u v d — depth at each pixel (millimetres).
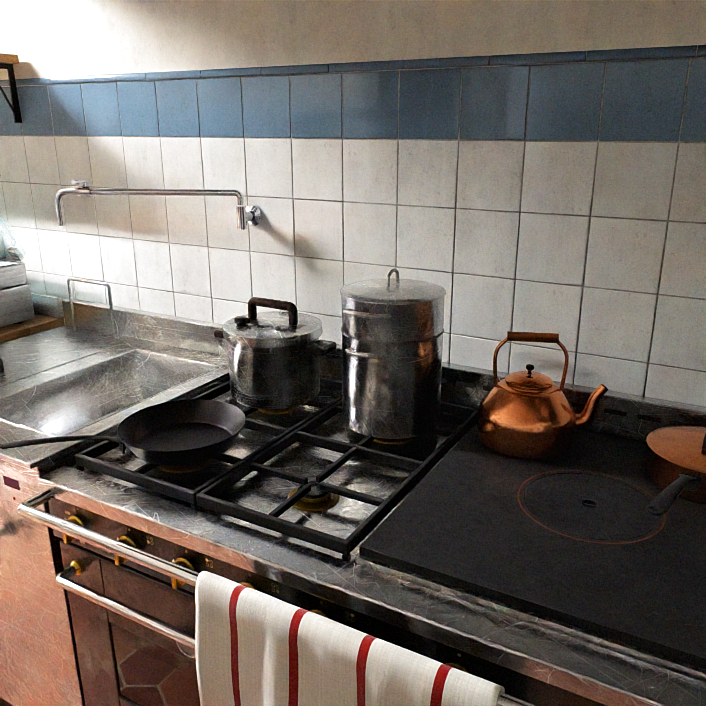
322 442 1469
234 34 1749
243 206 1805
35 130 2199
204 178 1917
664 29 1291
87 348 2048
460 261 1612
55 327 2352
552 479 1297
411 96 1561
